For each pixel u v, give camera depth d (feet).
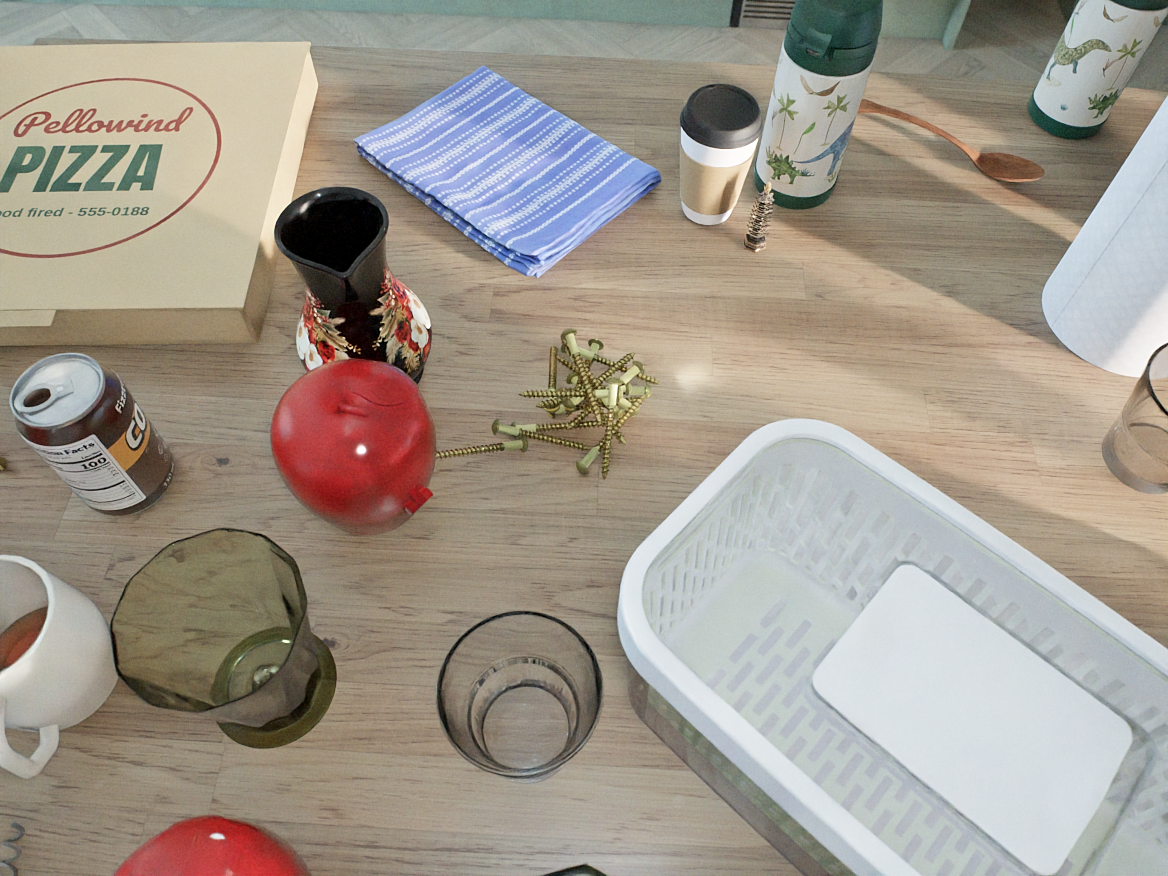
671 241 2.501
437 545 1.985
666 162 2.678
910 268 2.465
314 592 1.919
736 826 1.681
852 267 2.462
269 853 1.351
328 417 1.718
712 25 8.086
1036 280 2.451
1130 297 2.101
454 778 1.719
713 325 2.340
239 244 2.260
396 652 1.851
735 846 1.662
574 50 7.871
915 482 1.530
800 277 2.437
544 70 2.908
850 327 2.346
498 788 1.711
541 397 2.206
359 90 2.837
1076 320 2.263
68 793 1.686
